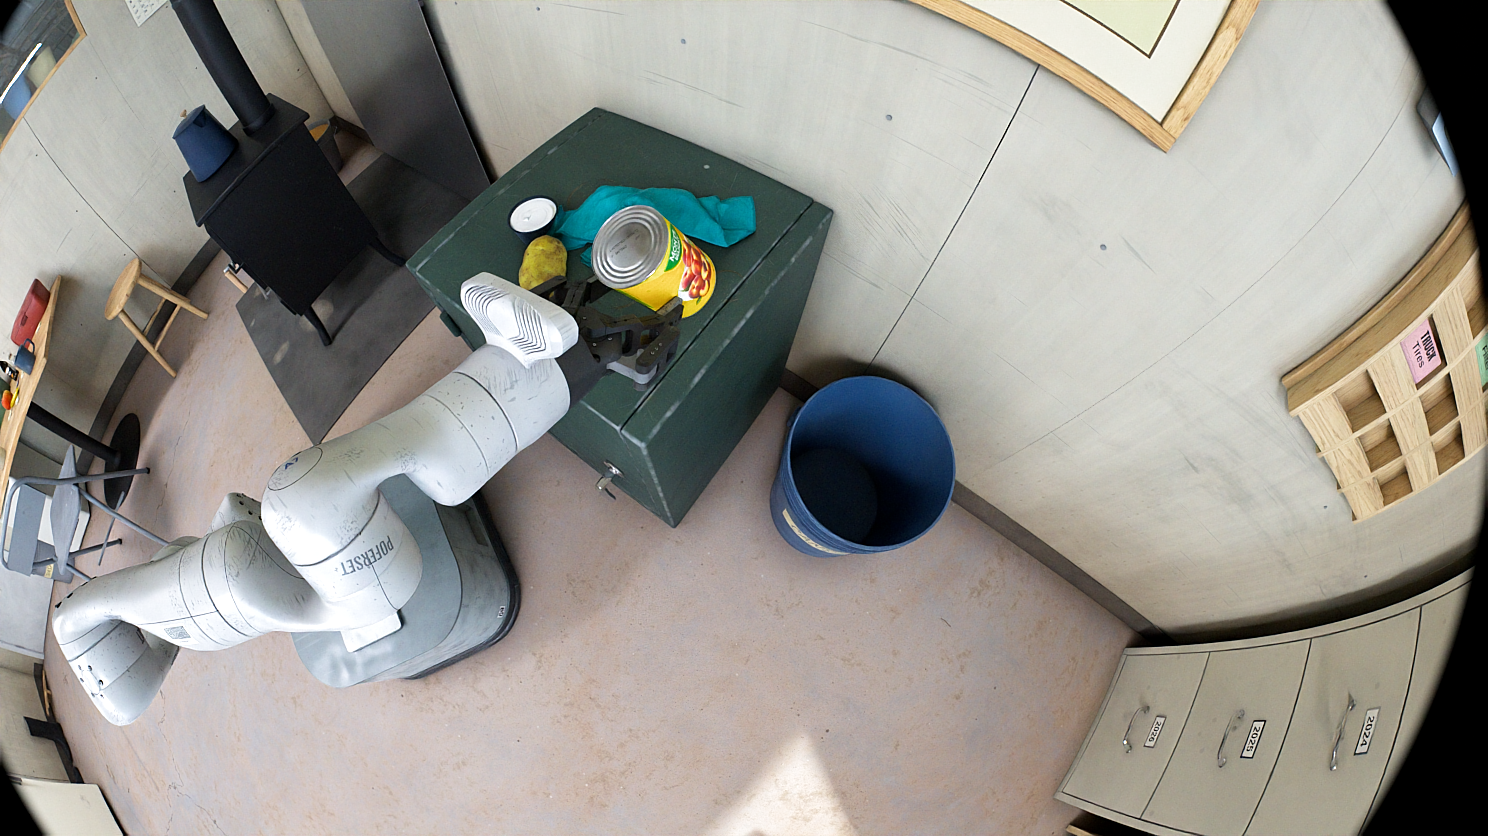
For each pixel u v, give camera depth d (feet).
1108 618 3.125
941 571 3.409
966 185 1.621
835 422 3.302
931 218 1.864
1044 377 2.068
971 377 2.456
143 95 2.371
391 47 2.949
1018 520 3.187
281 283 3.355
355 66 3.609
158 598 0.468
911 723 2.936
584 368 1.094
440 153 4.186
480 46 2.584
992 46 1.111
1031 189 1.431
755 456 3.801
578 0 1.892
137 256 3.546
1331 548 0.916
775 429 3.889
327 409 3.926
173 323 4.507
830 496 3.639
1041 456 2.501
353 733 2.761
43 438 2.328
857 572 3.431
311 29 3.609
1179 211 1.021
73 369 2.849
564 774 2.800
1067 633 3.117
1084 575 3.046
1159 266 1.223
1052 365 1.976
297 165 2.885
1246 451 1.293
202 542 0.566
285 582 0.657
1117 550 2.543
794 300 2.536
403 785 2.623
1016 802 2.533
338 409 3.927
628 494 3.594
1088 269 1.485
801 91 1.747
